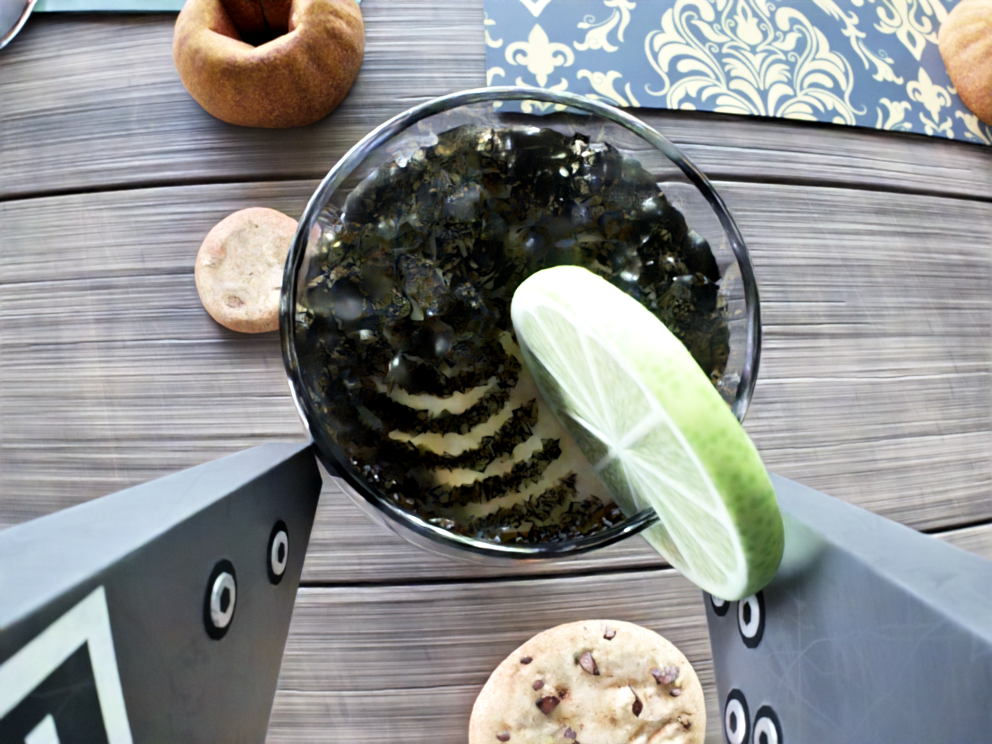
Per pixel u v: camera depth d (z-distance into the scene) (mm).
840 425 252
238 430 234
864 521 60
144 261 243
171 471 230
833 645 51
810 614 56
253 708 69
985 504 252
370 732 219
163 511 55
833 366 256
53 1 257
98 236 243
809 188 270
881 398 256
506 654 227
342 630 225
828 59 282
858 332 260
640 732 215
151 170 249
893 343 261
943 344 263
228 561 63
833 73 281
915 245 270
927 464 252
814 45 283
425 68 266
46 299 237
